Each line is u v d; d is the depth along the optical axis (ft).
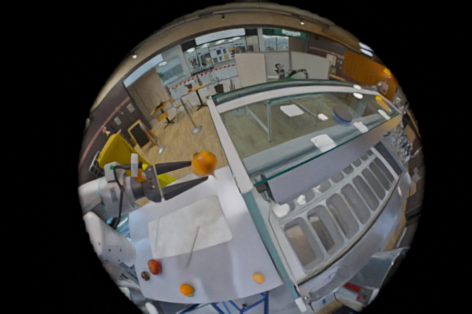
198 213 1.905
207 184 2.171
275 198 0.780
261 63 3.275
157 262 1.363
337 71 12.624
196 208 1.954
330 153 0.817
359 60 5.331
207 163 0.975
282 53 5.079
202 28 4.509
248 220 1.777
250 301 3.124
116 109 6.018
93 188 0.288
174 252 1.563
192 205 1.989
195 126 8.479
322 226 2.400
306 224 2.208
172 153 7.827
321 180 0.909
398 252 0.784
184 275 1.352
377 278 0.821
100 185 0.344
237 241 1.632
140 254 1.490
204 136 8.128
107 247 0.240
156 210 2.007
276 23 5.472
